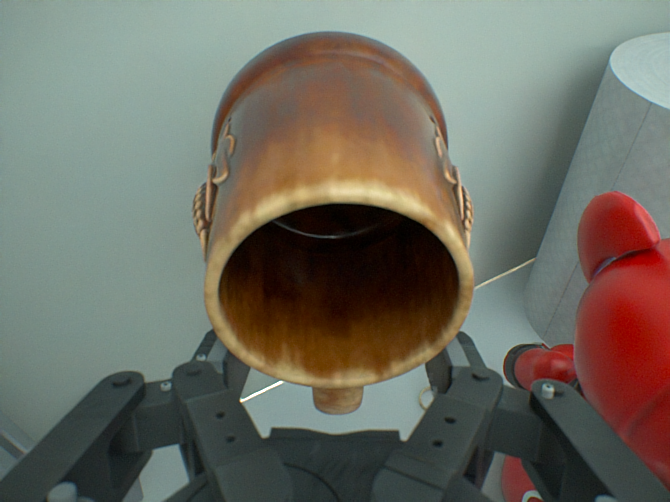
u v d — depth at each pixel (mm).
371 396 399
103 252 250
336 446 111
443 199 136
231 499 85
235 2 206
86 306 267
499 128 342
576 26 315
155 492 352
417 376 410
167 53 205
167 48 204
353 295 200
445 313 154
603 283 194
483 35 282
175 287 289
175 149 234
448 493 91
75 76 194
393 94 166
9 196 211
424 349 156
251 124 159
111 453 134
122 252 256
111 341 291
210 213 158
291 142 137
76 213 230
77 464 105
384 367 163
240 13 209
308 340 177
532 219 446
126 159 226
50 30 181
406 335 168
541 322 423
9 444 282
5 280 234
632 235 190
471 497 97
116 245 252
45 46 183
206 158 245
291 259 217
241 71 189
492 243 438
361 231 241
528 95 335
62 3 177
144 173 234
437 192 135
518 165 381
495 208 404
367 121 144
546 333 422
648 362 164
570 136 391
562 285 383
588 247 213
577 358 198
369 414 388
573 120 379
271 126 149
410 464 94
